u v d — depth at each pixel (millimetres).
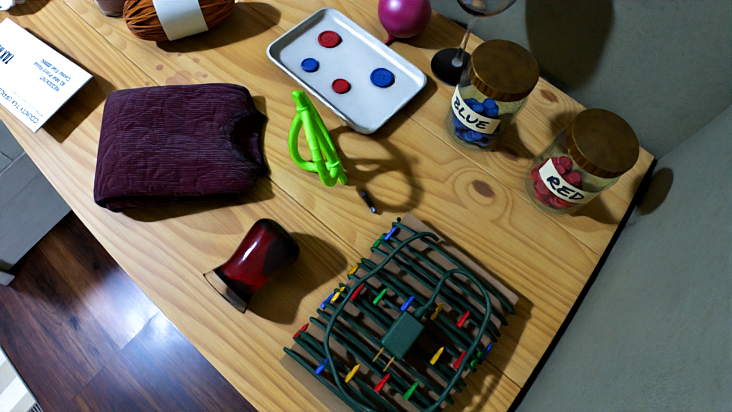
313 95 518
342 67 542
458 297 402
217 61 545
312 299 426
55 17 576
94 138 493
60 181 469
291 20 578
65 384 1048
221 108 477
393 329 362
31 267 1171
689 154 432
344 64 544
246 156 476
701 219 319
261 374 396
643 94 472
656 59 429
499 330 420
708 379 196
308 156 492
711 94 407
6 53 514
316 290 430
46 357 1072
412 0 507
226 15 542
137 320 1128
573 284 441
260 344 407
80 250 1200
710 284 252
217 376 1081
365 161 492
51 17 576
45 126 498
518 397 416
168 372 1078
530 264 449
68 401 1031
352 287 392
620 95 497
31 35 527
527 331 420
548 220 470
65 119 503
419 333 362
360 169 488
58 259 1186
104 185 410
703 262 277
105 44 554
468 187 483
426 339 395
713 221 299
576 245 459
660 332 271
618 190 489
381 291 400
